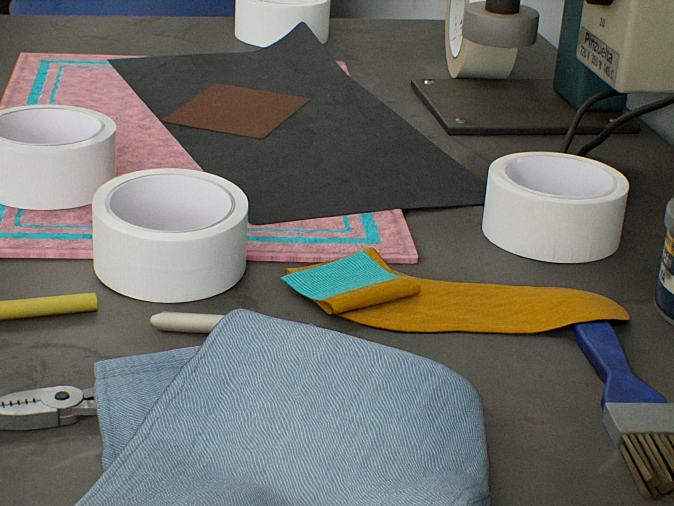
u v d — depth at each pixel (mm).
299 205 960
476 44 1226
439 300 838
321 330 700
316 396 670
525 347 793
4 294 814
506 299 845
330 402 666
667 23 1051
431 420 659
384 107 1181
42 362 741
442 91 1222
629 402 719
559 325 805
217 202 867
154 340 772
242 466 646
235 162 1031
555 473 671
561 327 819
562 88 1217
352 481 635
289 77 1243
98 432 680
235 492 611
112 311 802
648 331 822
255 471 642
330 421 657
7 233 886
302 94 1198
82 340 767
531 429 708
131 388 694
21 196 919
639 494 659
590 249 906
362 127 1125
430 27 1461
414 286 834
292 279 843
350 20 1467
